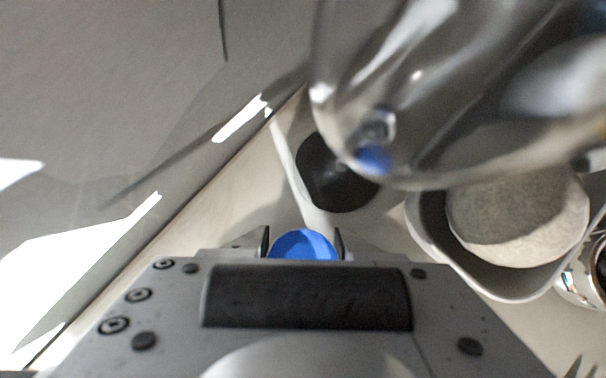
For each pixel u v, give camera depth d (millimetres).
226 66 125
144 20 77
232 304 92
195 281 115
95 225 133
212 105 139
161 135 122
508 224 151
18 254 105
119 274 197
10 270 108
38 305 145
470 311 104
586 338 208
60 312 172
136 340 83
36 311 147
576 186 149
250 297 93
